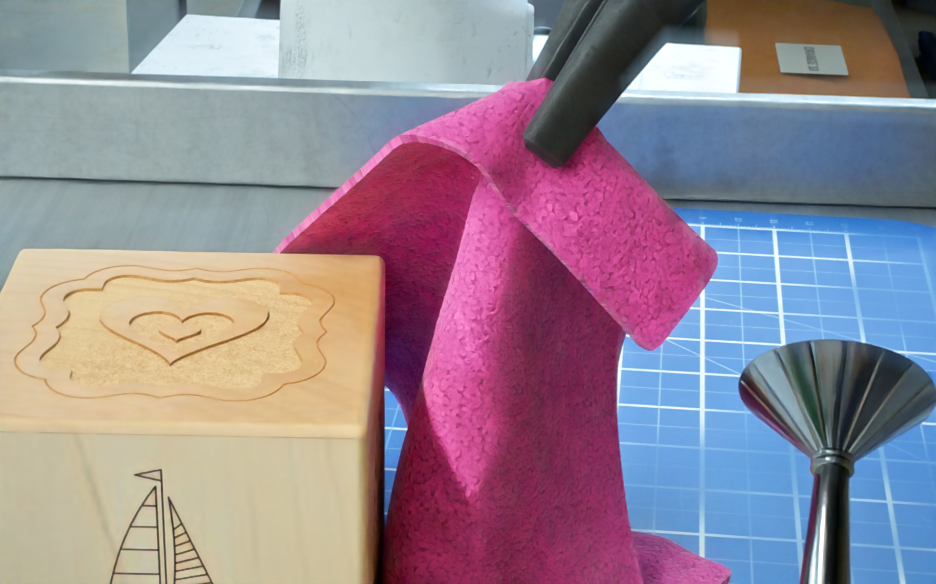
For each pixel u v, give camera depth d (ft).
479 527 1.622
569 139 1.607
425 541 1.609
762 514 1.955
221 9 13.843
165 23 6.771
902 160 2.675
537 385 1.673
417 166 1.665
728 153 2.680
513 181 1.608
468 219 1.630
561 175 1.625
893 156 2.674
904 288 2.444
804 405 1.346
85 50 12.967
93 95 2.682
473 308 1.617
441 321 1.636
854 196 2.695
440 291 1.829
